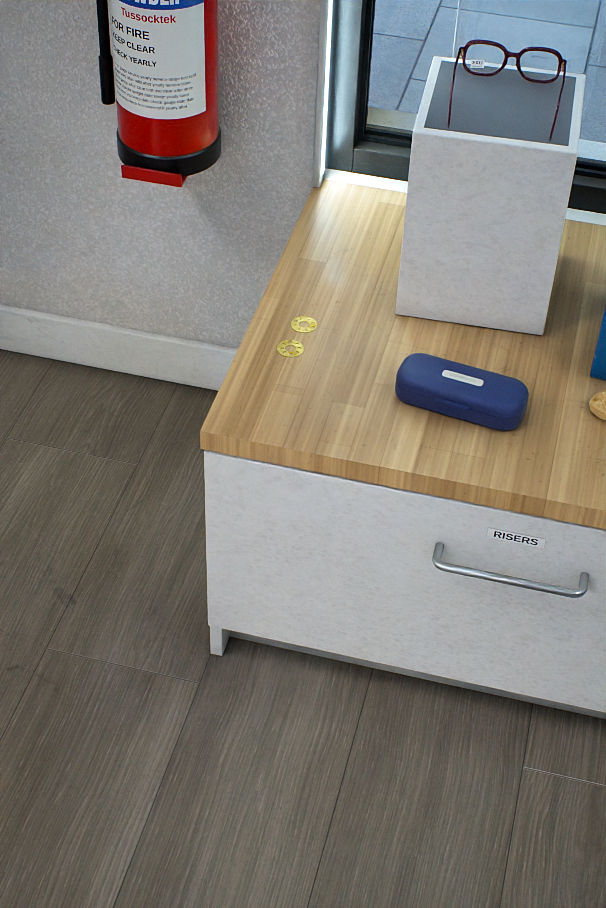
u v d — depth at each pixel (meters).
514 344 1.847
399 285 1.849
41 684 1.981
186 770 1.884
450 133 1.691
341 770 1.892
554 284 1.949
